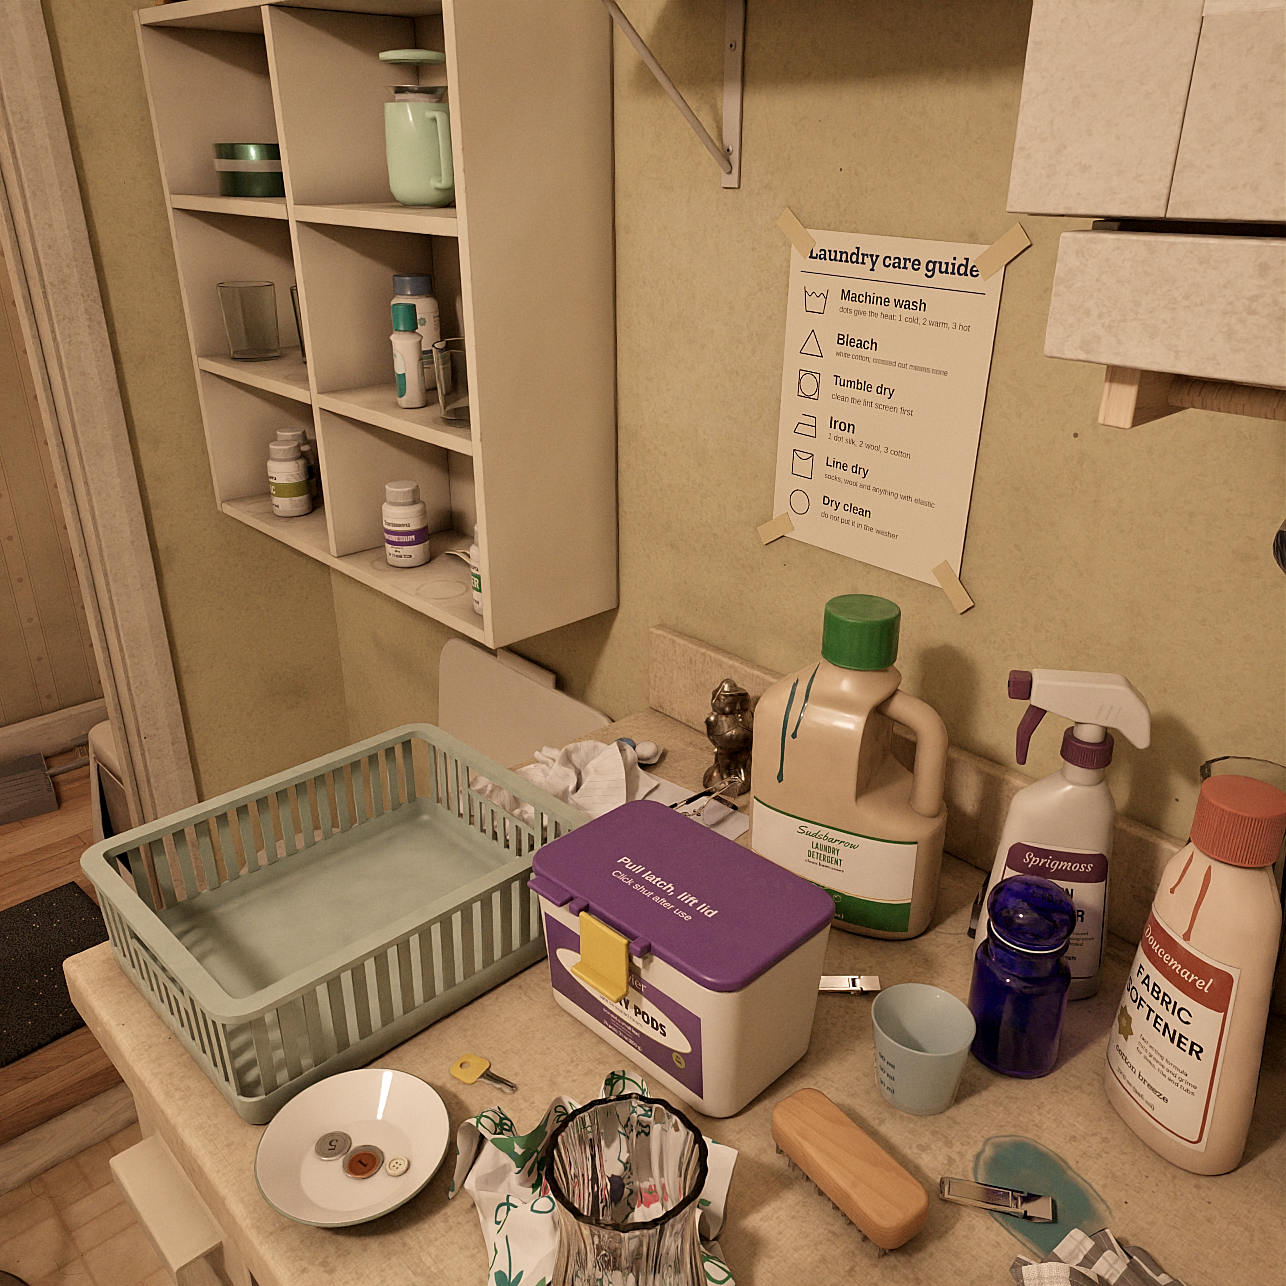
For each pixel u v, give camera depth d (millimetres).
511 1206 636
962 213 853
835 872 892
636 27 1039
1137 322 463
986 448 892
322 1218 649
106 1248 1691
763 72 950
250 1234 667
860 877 883
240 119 1488
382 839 1029
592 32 1043
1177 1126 696
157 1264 1665
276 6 1164
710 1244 651
